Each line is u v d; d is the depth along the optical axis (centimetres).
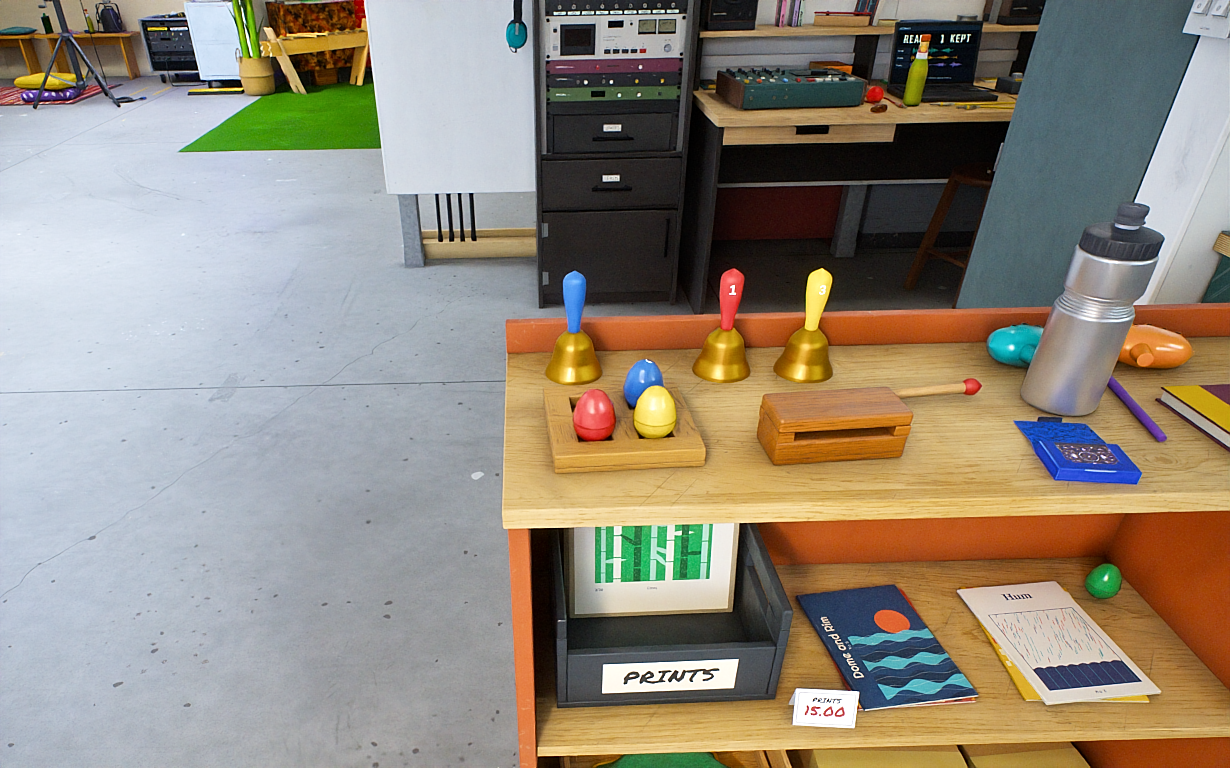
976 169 317.1
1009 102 287.1
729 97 292.5
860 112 278.6
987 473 78.1
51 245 413.6
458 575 198.4
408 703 165.7
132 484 232.9
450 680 170.7
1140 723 98.0
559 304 340.0
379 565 201.8
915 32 301.7
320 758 155.0
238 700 166.9
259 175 527.0
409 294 351.5
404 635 181.7
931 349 100.8
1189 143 122.8
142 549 208.2
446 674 172.1
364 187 498.9
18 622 186.6
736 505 74.4
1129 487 75.9
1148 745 115.9
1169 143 126.6
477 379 284.4
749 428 85.6
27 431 258.5
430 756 155.1
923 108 283.0
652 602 112.0
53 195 493.0
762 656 97.0
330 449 247.3
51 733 160.5
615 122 298.2
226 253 399.6
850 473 78.3
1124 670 103.8
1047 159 156.1
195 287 361.8
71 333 321.8
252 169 540.6
